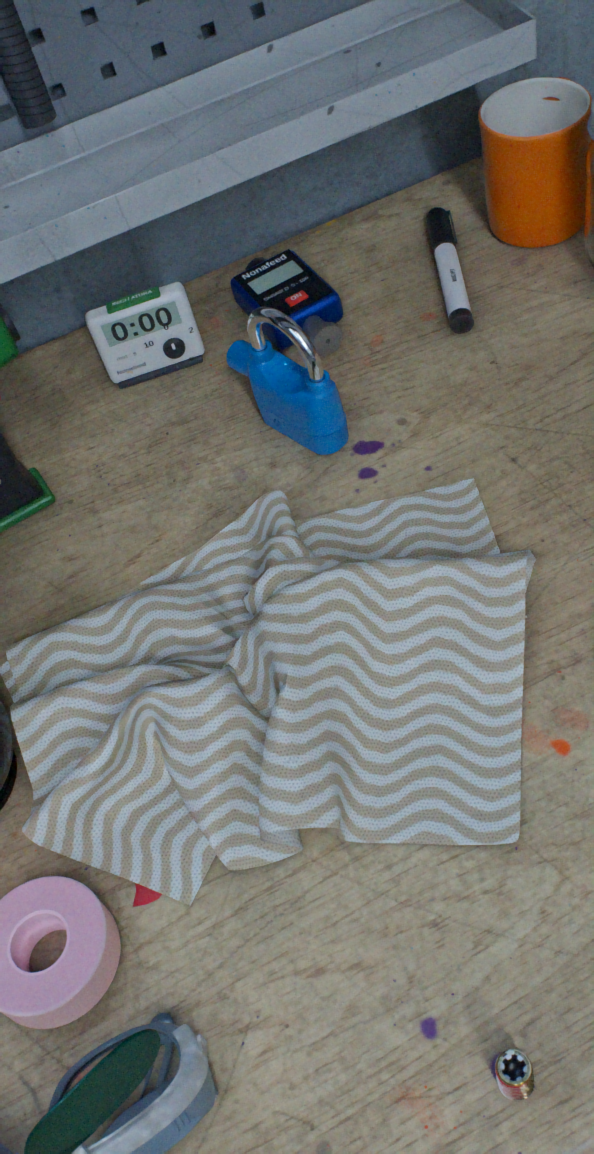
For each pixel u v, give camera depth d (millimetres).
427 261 843
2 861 596
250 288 822
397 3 793
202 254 903
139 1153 486
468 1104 479
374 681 602
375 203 903
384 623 613
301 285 812
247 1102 497
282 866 563
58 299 878
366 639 606
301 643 582
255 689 611
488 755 577
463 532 672
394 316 811
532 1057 486
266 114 763
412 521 685
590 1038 486
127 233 866
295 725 563
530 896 529
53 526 745
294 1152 480
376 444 734
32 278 856
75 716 616
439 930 528
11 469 724
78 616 670
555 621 622
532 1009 498
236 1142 487
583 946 510
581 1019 491
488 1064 487
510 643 598
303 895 551
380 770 583
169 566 700
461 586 602
